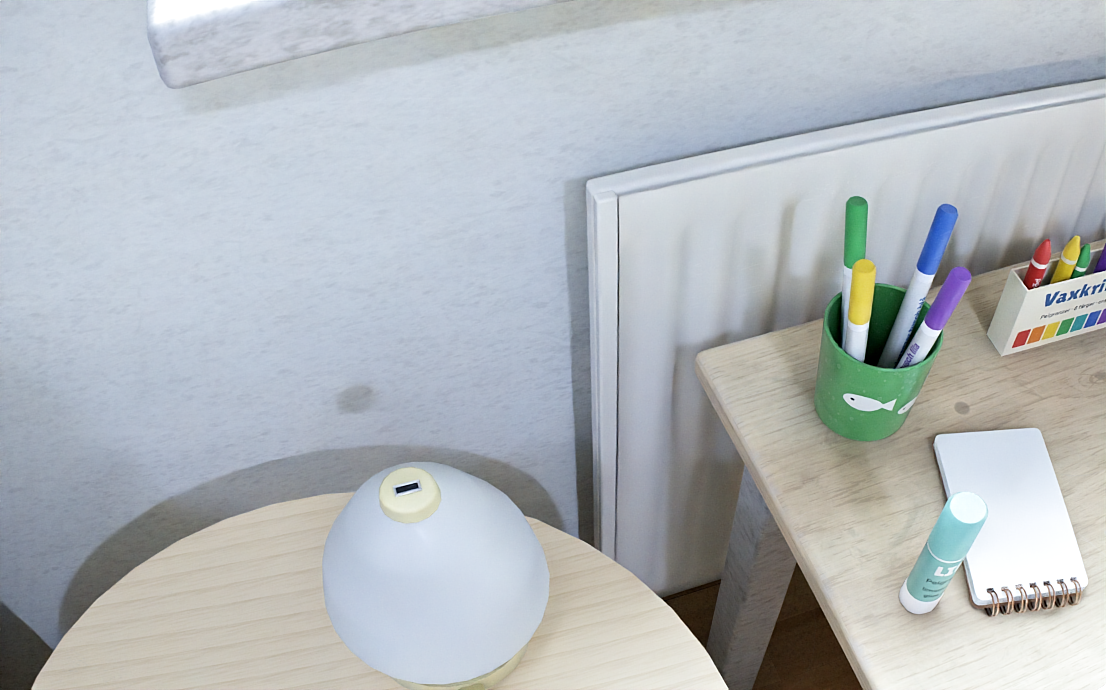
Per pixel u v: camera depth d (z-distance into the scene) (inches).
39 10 17.53
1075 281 23.35
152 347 24.90
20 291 22.30
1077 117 24.77
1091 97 24.76
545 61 22.16
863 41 24.16
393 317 26.67
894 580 21.15
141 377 25.53
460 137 23.05
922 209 26.09
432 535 17.39
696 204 23.23
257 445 28.83
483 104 22.55
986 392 24.26
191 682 21.16
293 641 21.81
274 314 25.35
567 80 22.71
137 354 24.91
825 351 22.35
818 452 23.45
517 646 19.09
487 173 24.06
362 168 22.89
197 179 21.71
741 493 28.93
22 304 22.59
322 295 25.37
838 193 24.60
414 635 17.90
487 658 18.67
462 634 18.01
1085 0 24.98
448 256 25.66
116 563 31.10
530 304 27.81
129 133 20.29
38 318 23.05
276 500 30.98
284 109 21.11
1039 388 24.22
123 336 24.34
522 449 32.65
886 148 23.62
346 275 25.12
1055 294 23.53
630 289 25.09
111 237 22.08
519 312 27.92
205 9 13.11
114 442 26.99
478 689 20.23
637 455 30.63
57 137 19.75
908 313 22.28
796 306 27.20
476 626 18.05
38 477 27.09
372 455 30.68
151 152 20.82
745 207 23.78
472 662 18.57
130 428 26.78
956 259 27.98
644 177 22.77
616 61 22.68
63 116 19.44
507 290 27.16
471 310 27.32
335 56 20.53
